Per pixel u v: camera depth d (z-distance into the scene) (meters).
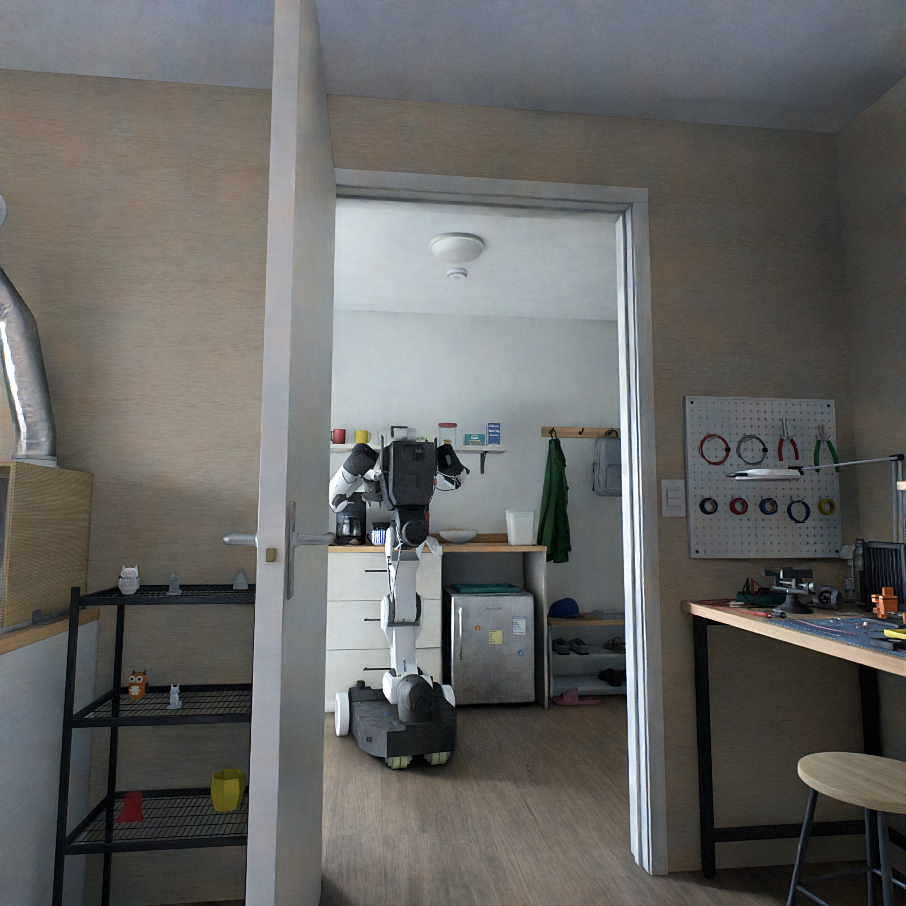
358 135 2.106
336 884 1.914
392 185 2.091
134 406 1.939
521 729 3.327
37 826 1.533
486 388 4.356
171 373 1.961
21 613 1.521
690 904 1.819
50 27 1.826
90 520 1.887
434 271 3.621
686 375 2.156
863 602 1.880
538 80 2.042
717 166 2.248
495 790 2.579
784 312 2.222
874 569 1.825
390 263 3.509
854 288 2.214
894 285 2.044
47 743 1.574
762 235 2.242
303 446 1.214
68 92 2.010
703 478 2.104
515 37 1.860
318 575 1.608
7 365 1.796
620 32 1.839
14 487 1.483
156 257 1.991
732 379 2.174
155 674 1.871
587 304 4.171
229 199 2.036
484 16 1.782
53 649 1.597
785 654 2.099
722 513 2.099
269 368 0.999
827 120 2.242
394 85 2.067
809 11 1.762
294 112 1.045
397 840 2.176
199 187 2.028
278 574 0.970
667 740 2.026
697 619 2.023
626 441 2.166
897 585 1.733
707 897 1.853
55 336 1.933
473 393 4.342
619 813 2.380
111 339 1.951
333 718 3.502
